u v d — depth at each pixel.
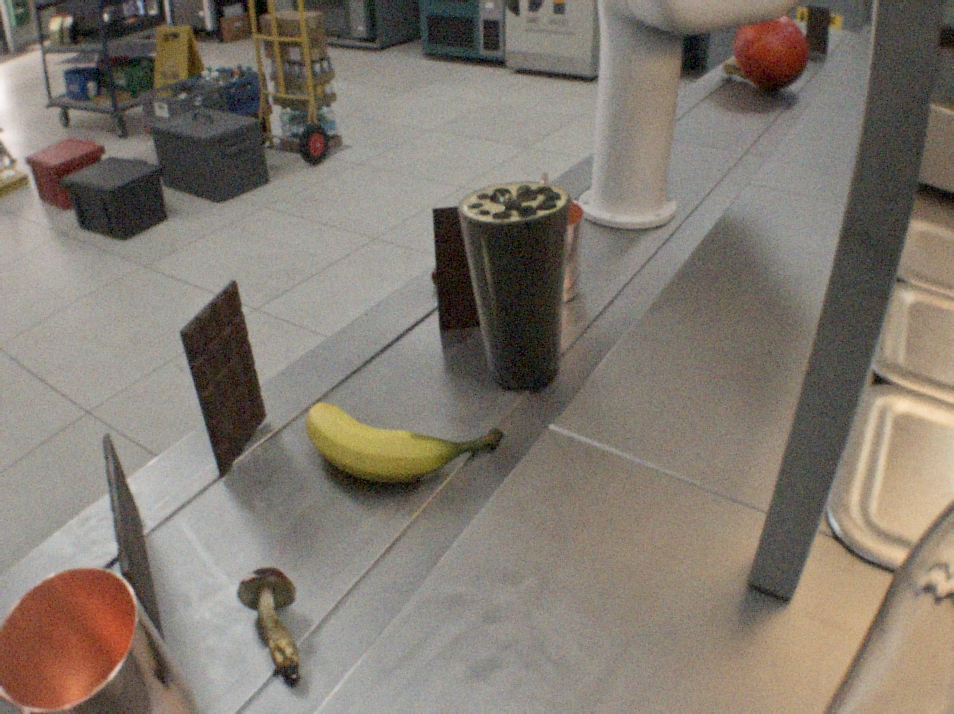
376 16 5.934
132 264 2.780
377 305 0.723
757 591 0.358
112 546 0.461
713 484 0.422
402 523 0.473
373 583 0.438
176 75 4.118
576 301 0.719
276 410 0.584
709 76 1.503
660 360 0.531
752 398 0.490
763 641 0.333
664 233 0.841
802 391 0.297
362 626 0.413
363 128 4.207
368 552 0.454
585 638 0.340
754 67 1.353
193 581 0.441
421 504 0.487
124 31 4.056
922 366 0.511
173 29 4.044
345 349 0.657
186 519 0.485
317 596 0.427
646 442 0.455
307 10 6.214
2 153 4.332
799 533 0.329
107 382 2.114
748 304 0.595
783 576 0.345
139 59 4.528
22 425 1.946
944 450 0.433
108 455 0.430
